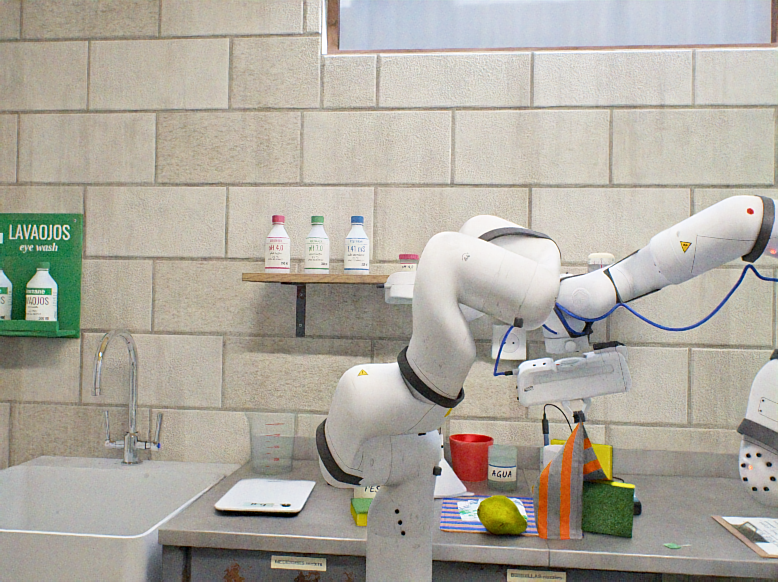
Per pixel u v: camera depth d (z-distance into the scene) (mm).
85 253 1975
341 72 1907
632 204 1826
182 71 1952
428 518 1018
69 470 1839
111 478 1826
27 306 1901
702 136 1810
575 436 1307
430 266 871
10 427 1993
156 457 1944
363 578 1286
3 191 2001
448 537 1295
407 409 922
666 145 1819
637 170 1825
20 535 1342
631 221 1825
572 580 1248
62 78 1989
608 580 1242
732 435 1791
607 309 1199
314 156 1912
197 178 1944
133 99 1965
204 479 1801
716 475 1776
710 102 1810
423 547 1010
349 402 915
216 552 1314
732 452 1791
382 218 1891
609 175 1837
